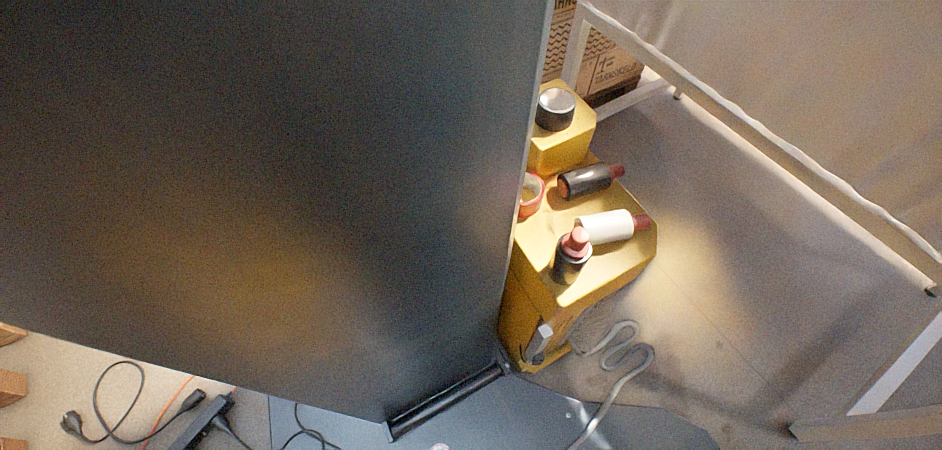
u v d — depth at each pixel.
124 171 0.203
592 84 1.928
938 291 1.503
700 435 1.211
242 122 0.215
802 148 0.836
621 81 2.044
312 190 0.282
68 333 0.270
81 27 0.151
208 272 0.293
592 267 0.740
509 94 0.309
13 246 0.203
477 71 0.273
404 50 0.231
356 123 0.255
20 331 1.423
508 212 0.475
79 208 0.206
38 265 0.219
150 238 0.243
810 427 1.182
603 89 2.013
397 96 0.255
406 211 0.364
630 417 1.239
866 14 0.648
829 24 0.696
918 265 0.757
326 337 0.492
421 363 0.844
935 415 0.844
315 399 0.669
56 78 0.159
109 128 0.183
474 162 0.357
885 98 0.677
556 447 1.193
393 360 0.720
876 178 0.738
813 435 1.186
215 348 0.381
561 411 1.249
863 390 1.165
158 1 0.157
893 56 0.646
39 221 0.200
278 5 0.179
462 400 1.267
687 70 0.987
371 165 0.293
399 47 0.228
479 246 0.510
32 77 0.154
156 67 0.174
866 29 0.655
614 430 1.219
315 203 0.294
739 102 0.912
